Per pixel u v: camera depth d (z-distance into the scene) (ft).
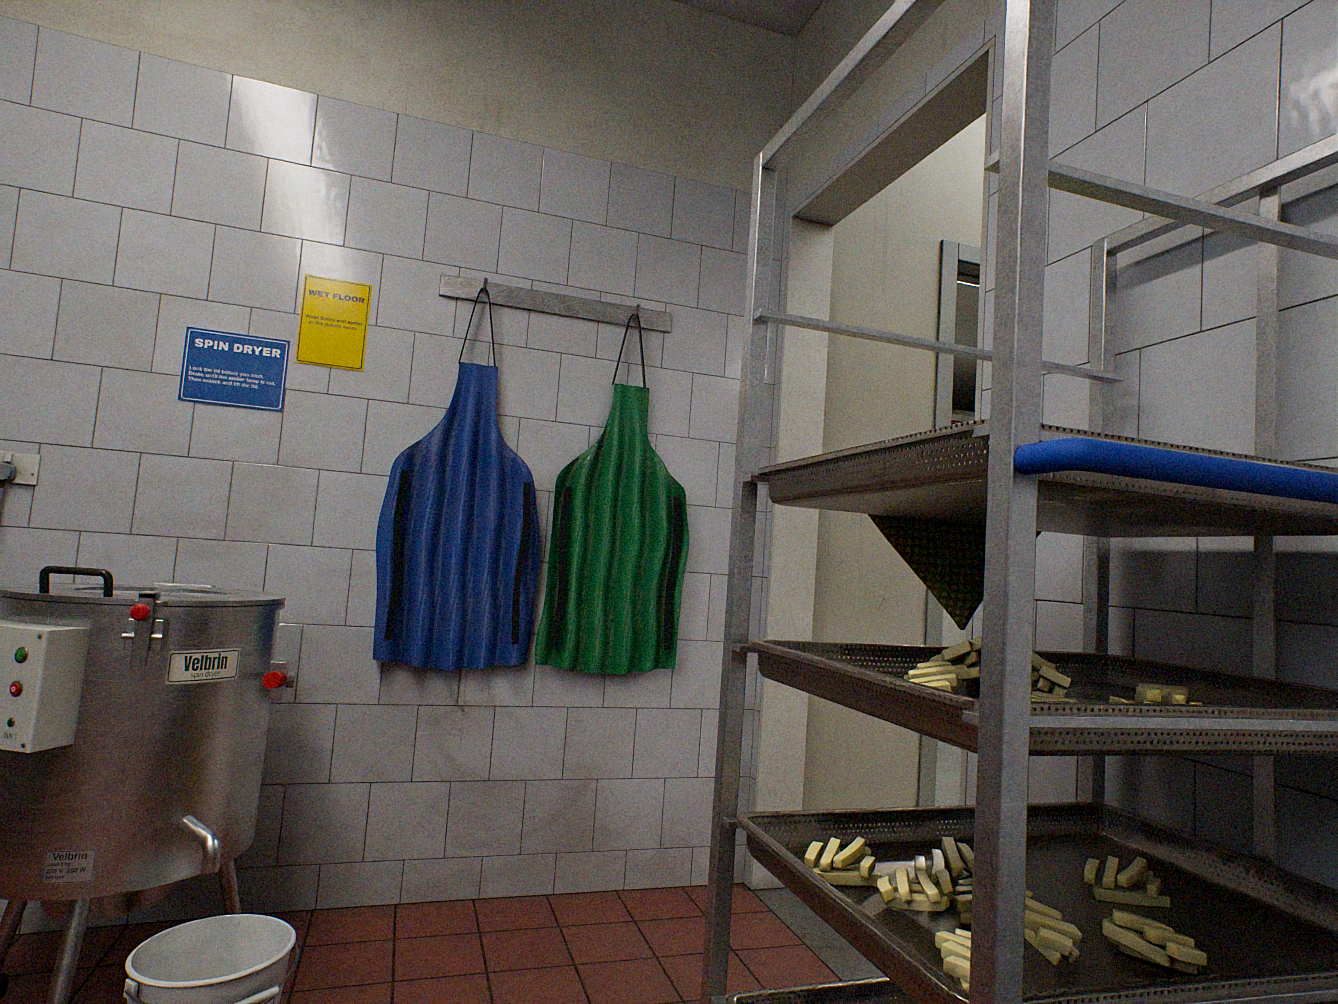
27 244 6.473
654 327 8.071
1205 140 3.954
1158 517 2.791
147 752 4.790
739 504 3.455
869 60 2.781
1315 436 3.346
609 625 7.706
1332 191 3.385
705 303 8.305
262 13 7.128
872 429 8.849
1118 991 2.062
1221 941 2.768
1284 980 2.232
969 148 9.489
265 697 5.536
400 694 7.159
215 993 4.288
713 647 8.120
